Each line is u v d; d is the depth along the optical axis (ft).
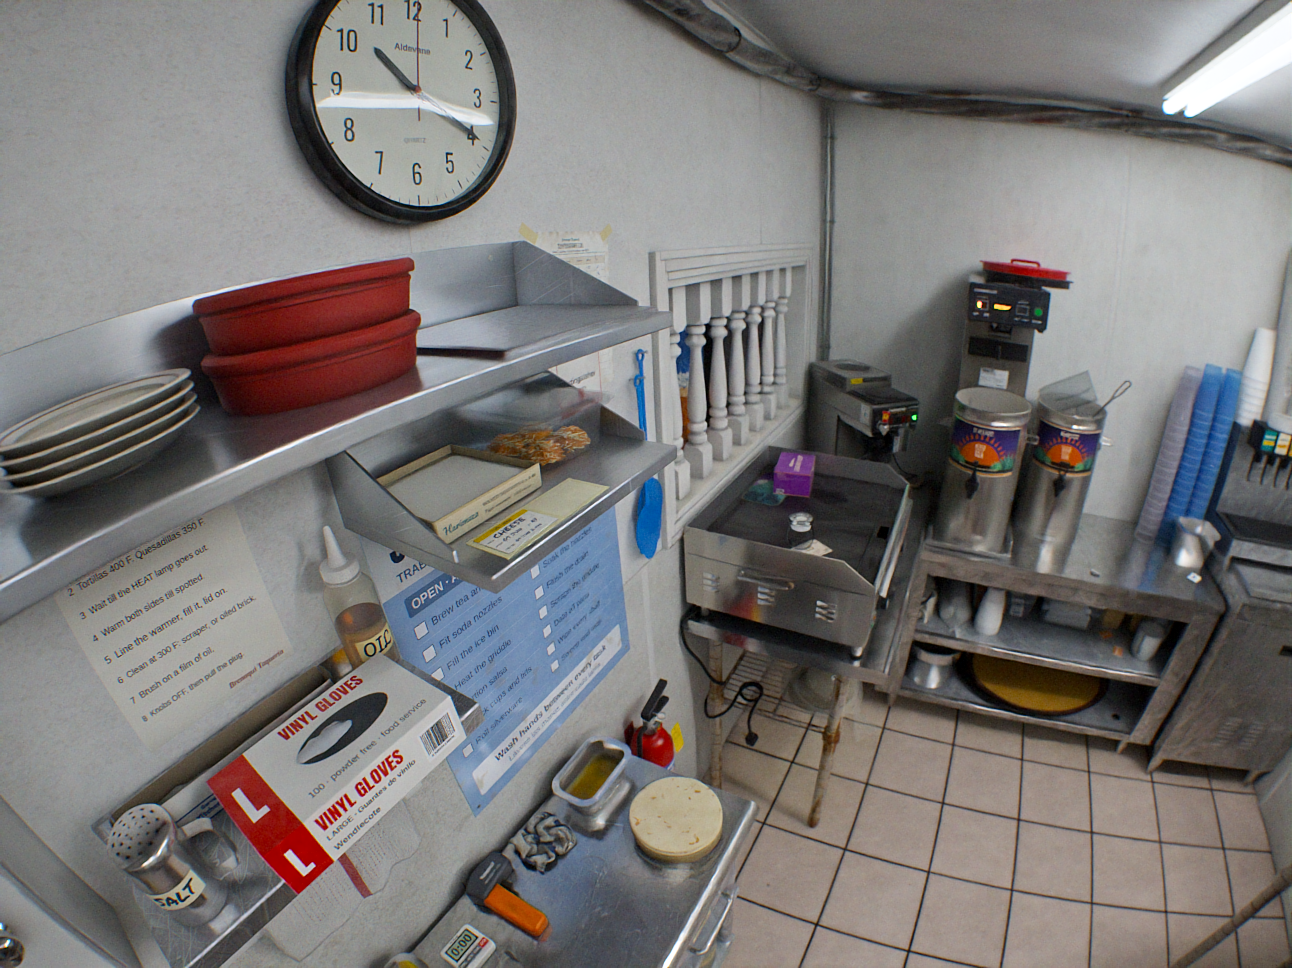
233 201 1.291
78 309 0.930
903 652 6.885
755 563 4.450
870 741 6.981
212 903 0.940
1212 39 2.406
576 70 2.548
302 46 1.220
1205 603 4.803
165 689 1.275
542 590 3.155
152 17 0.818
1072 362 6.301
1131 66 3.483
